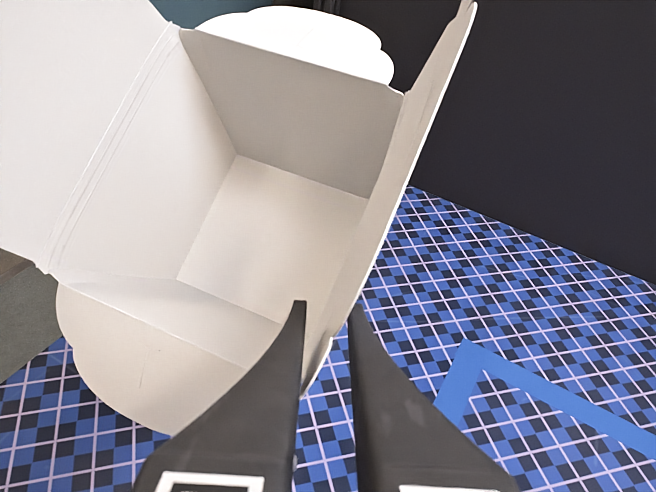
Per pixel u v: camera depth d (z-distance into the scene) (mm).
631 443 553
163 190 283
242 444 78
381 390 96
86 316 222
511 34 666
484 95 726
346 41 251
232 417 85
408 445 80
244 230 318
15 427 494
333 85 243
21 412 506
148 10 237
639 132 652
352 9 756
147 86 251
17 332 1607
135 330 216
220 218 323
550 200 761
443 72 131
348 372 581
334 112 259
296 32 254
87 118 227
